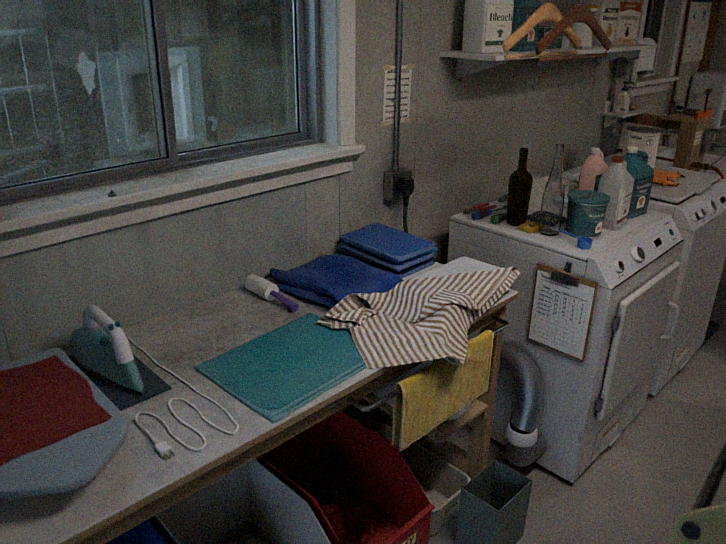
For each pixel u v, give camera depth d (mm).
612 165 2188
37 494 990
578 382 2169
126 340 1359
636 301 2105
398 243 2039
